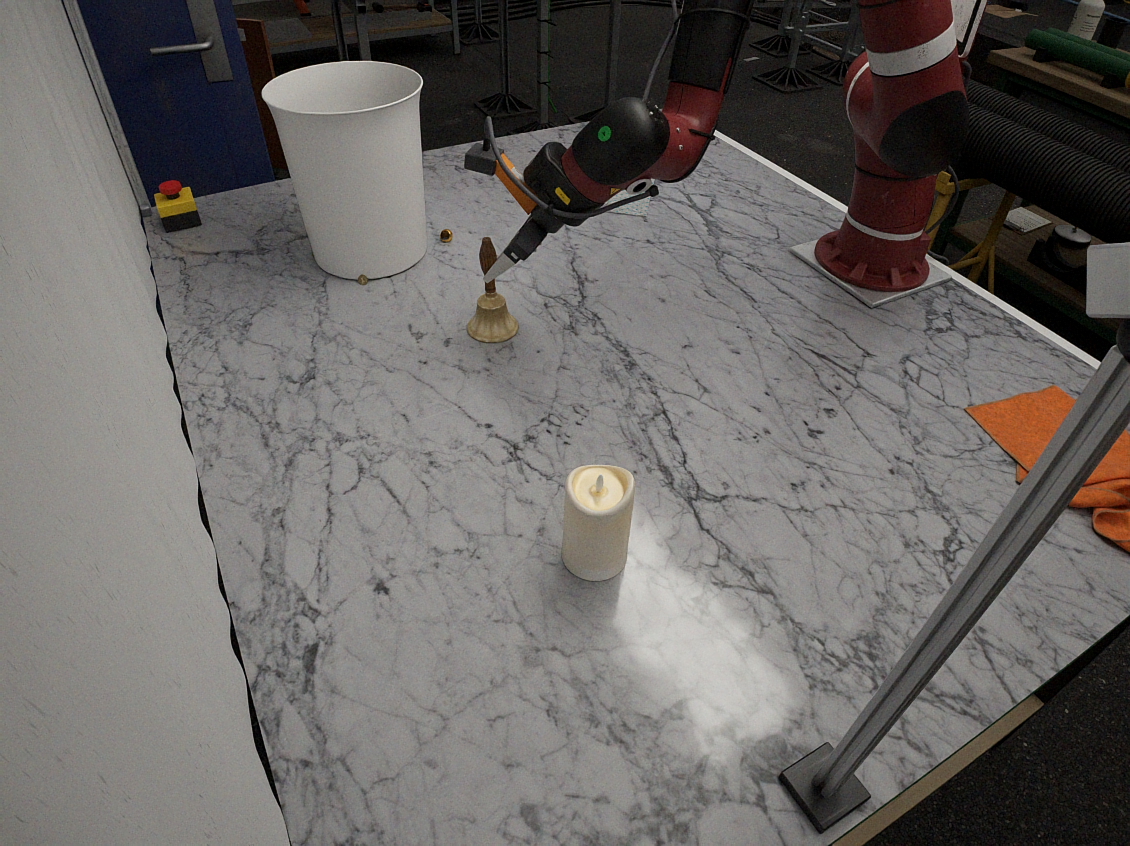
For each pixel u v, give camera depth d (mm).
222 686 606
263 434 958
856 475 935
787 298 1235
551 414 1003
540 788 641
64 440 398
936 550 848
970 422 1017
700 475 927
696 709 699
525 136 1718
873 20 839
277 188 1490
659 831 617
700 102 942
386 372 1059
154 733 365
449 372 1063
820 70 4883
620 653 742
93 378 512
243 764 544
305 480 901
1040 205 1983
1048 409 1032
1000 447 981
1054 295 2509
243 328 1129
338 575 800
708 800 637
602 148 863
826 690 716
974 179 2207
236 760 523
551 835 612
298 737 666
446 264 1282
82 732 282
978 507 899
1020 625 774
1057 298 2502
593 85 4524
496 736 674
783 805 634
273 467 915
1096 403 312
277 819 585
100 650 326
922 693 715
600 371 1075
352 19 4676
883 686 507
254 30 2406
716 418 1007
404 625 758
